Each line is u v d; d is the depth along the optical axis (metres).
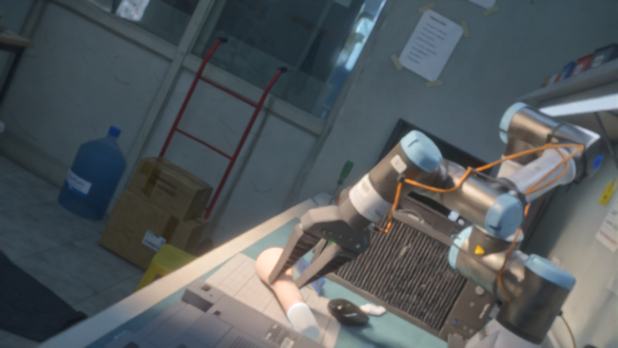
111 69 4.082
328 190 2.631
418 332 1.459
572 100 1.466
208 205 4.033
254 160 3.973
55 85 4.147
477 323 1.466
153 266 2.347
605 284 1.497
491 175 2.529
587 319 1.497
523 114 1.239
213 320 0.935
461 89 2.529
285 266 1.202
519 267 1.240
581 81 1.314
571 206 2.155
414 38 2.542
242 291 1.184
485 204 1.063
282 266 1.189
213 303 0.991
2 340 2.360
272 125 3.944
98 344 0.795
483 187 1.083
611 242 1.594
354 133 2.602
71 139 4.150
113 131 3.861
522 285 1.219
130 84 4.068
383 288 1.627
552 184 1.131
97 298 3.030
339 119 2.608
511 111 1.255
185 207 3.523
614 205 1.713
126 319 0.894
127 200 3.566
